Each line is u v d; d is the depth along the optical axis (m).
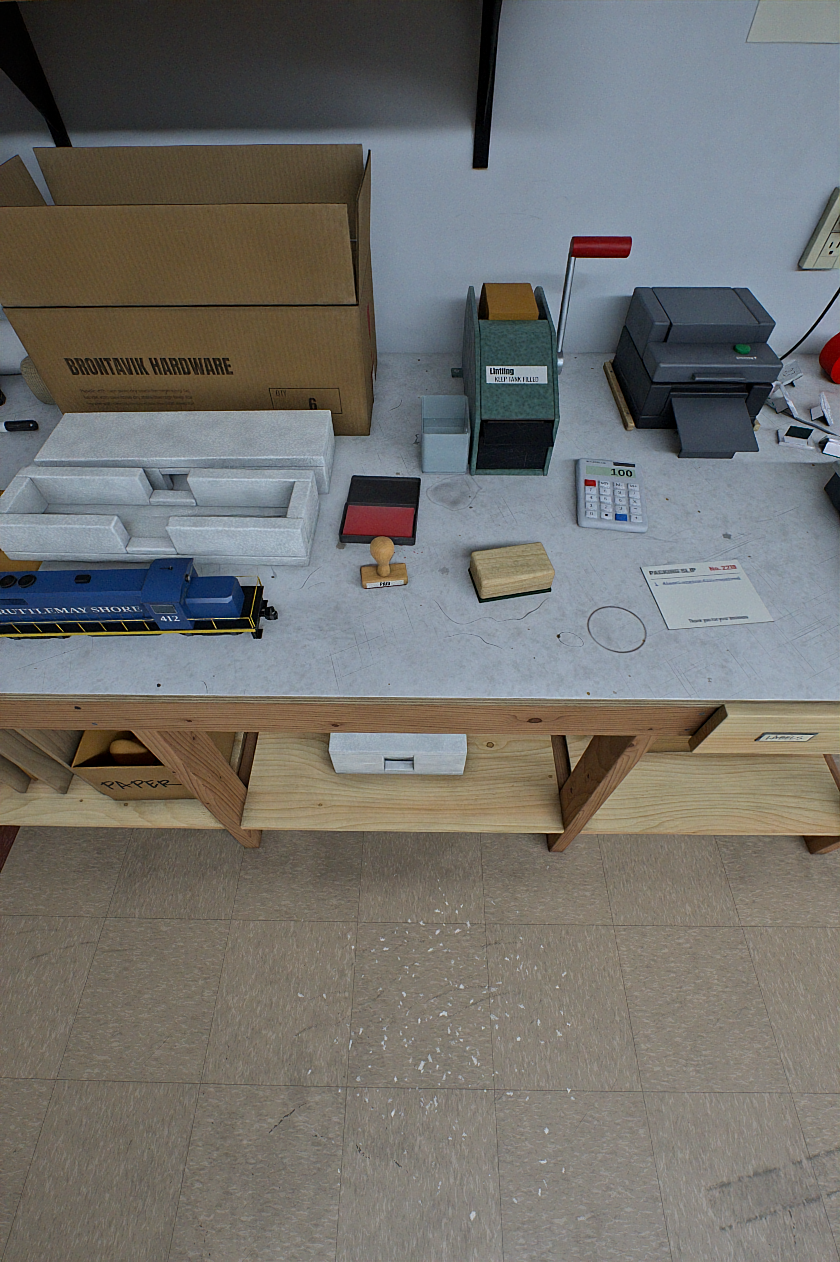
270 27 0.746
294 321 0.787
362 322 0.811
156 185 0.860
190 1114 1.091
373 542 0.686
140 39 0.756
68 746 1.145
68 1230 0.993
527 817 1.253
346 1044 1.157
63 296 0.762
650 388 0.881
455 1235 0.988
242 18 0.740
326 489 0.842
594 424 0.957
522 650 0.674
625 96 0.798
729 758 1.333
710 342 0.886
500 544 0.783
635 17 0.733
